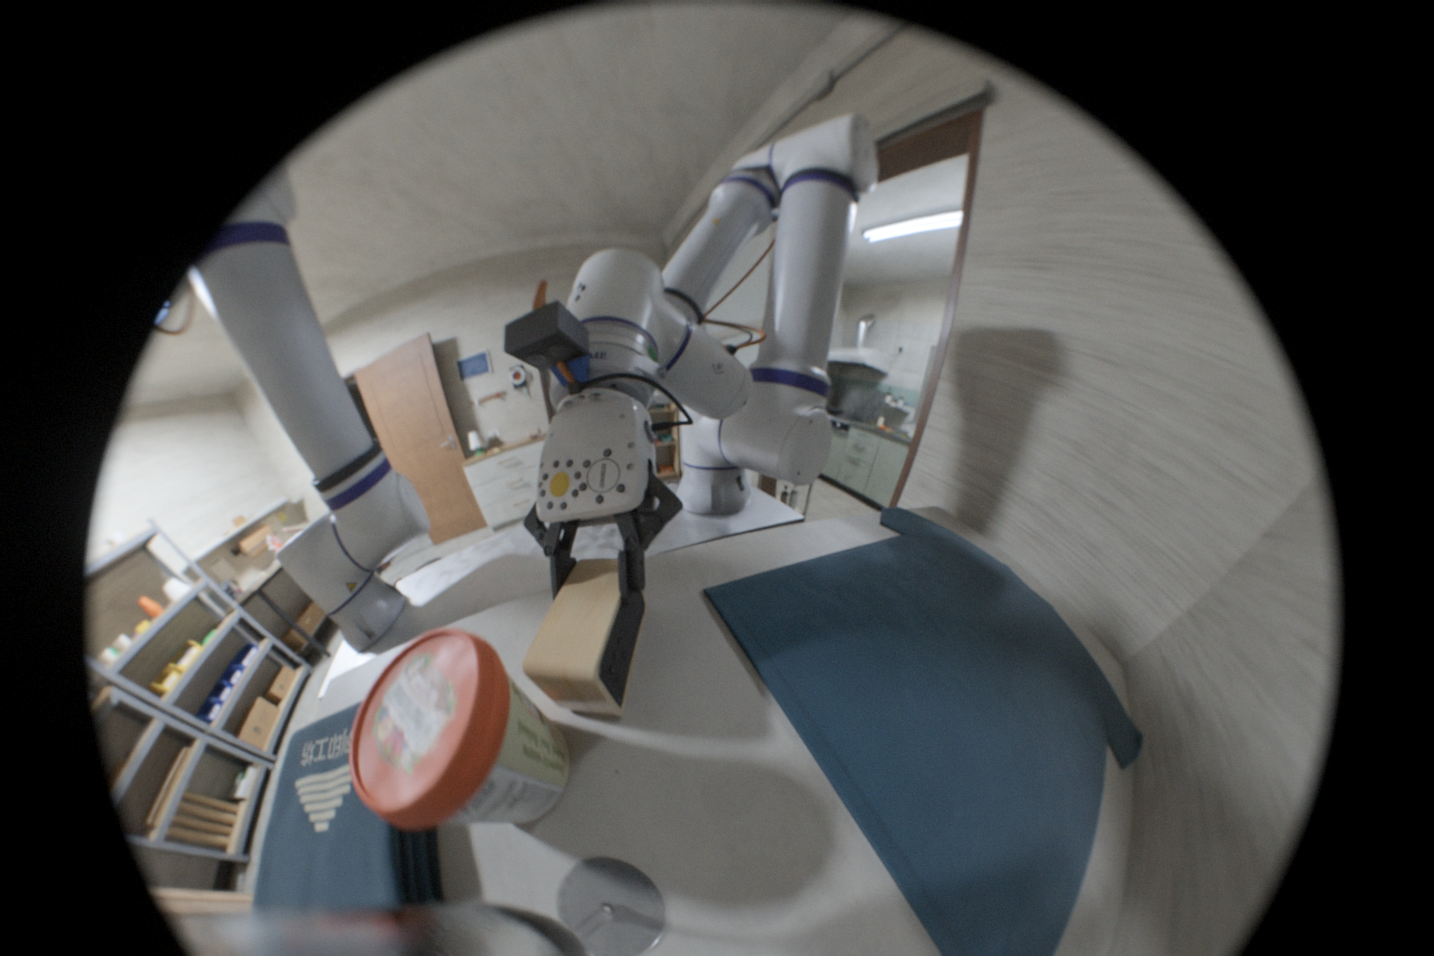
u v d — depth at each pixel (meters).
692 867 0.122
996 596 0.311
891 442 1.898
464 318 0.806
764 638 0.247
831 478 2.847
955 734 0.169
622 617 0.199
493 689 0.094
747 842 0.134
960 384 0.391
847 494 2.692
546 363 0.110
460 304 0.697
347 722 0.104
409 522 0.306
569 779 0.156
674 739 0.185
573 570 0.210
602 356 0.132
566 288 1.039
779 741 0.185
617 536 0.536
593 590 0.192
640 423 0.166
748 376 0.265
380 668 0.190
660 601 0.285
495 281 0.707
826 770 0.161
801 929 0.089
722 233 0.161
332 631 1.050
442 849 0.093
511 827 0.123
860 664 0.227
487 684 0.092
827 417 0.370
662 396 0.273
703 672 0.226
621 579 0.187
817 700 0.203
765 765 0.172
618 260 0.103
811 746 0.175
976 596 0.307
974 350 0.298
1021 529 0.415
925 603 0.289
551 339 0.087
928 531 0.450
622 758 0.172
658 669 0.227
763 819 0.145
